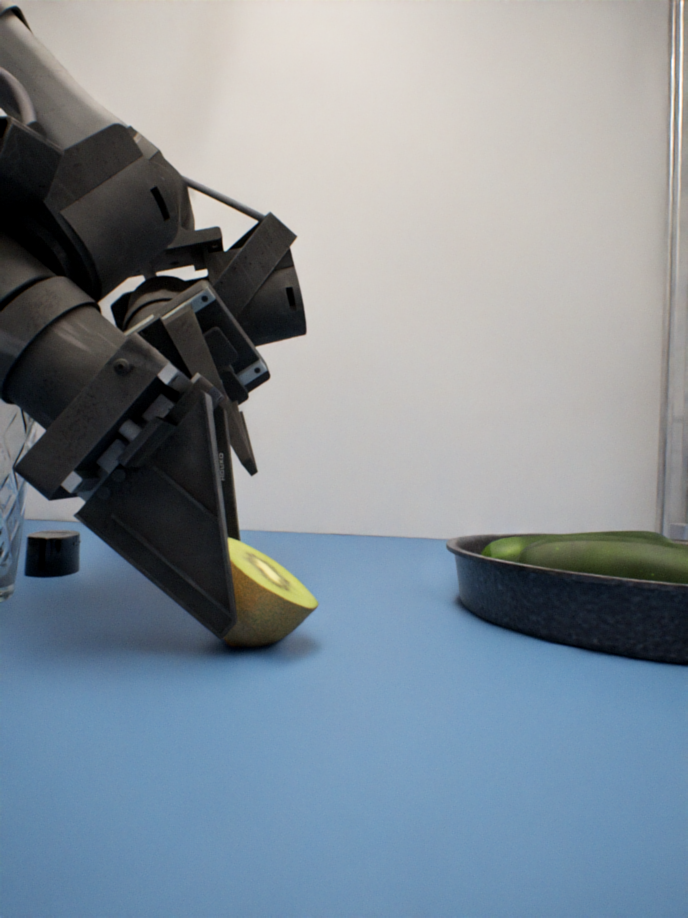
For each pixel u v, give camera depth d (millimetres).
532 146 918
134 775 183
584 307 913
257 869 143
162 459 295
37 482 273
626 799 181
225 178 926
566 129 917
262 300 495
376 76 924
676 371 869
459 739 219
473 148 920
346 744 212
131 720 223
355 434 917
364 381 918
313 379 919
